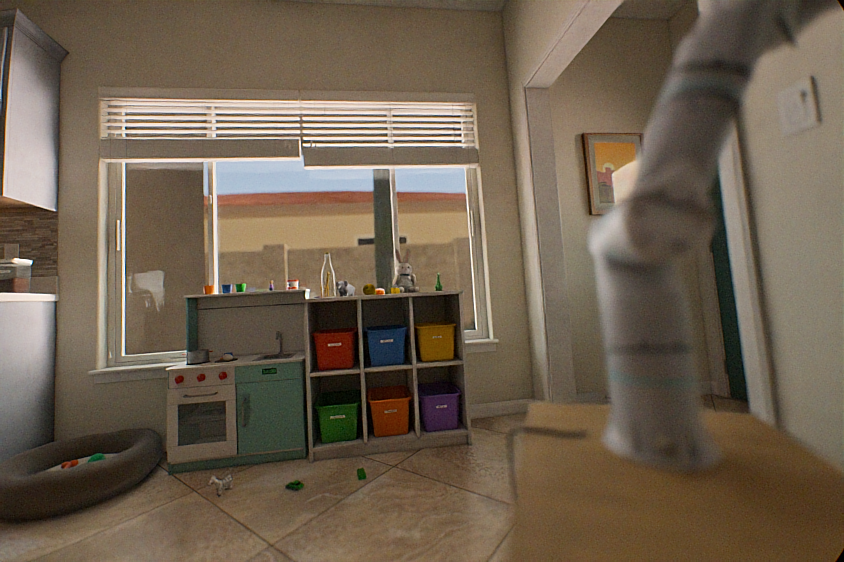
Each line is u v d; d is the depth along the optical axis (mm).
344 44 2265
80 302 1954
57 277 1936
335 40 2260
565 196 2382
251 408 1713
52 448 1676
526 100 2140
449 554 1043
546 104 2143
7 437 1638
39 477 1348
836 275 773
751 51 493
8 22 1722
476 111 2349
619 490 467
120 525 1287
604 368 2322
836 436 784
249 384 1720
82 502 1394
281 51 2209
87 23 2072
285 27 2224
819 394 814
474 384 2203
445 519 1206
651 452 535
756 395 935
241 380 1718
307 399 1712
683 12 2477
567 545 373
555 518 417
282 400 1734
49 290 1920
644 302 553
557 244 2081
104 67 2066
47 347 1871
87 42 2064
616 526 398
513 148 2360
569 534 389
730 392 2289
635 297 561
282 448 1717
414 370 1789
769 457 533
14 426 1676
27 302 1772
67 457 1703
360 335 1768
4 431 1626
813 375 823
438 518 1214
